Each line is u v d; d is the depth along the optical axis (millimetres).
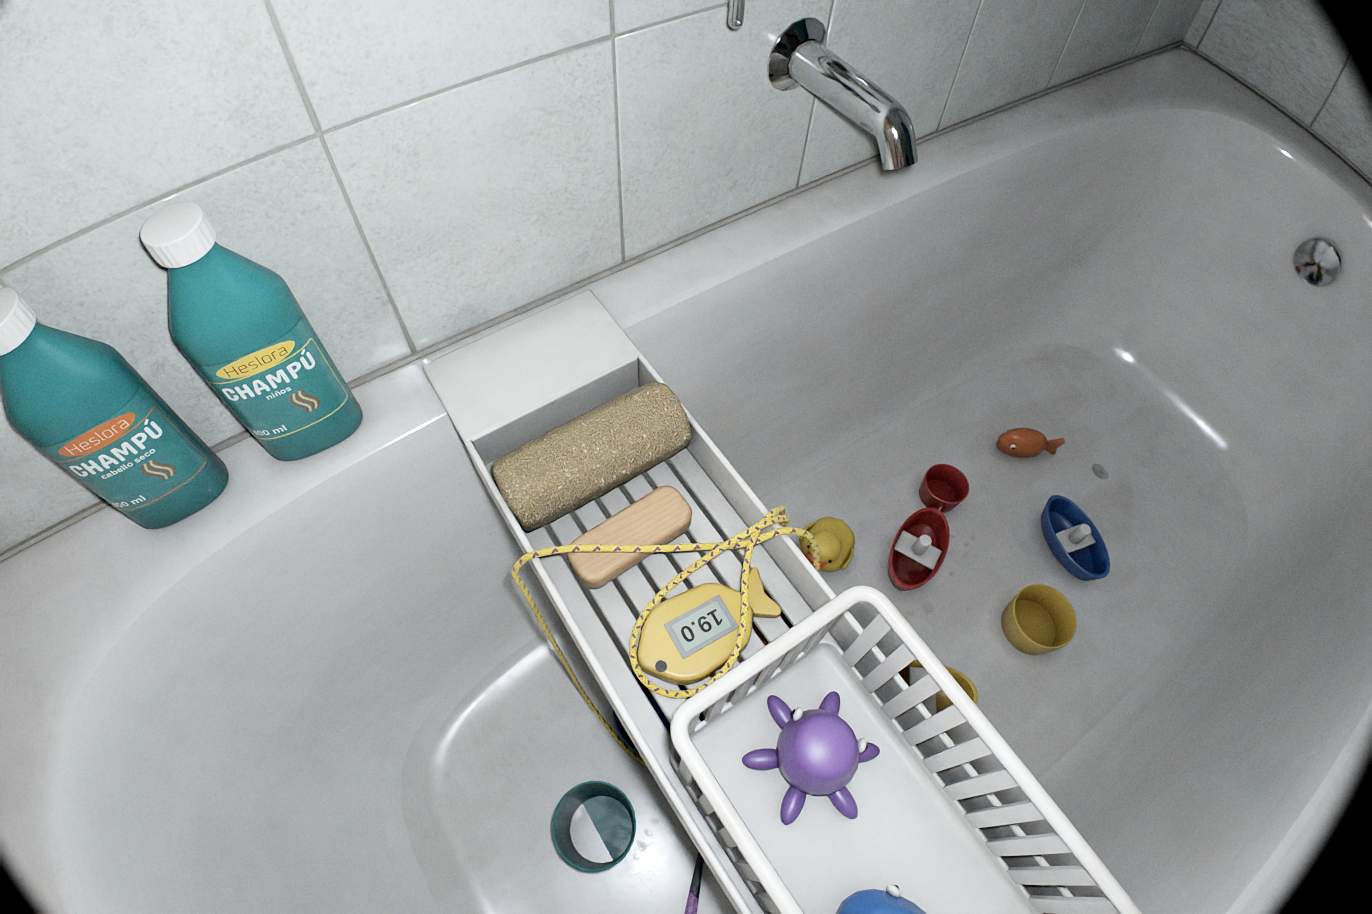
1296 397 871
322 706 654
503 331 571
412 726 763
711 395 747
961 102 723
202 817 500
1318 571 708
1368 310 753
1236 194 854
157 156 345
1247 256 877
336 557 566
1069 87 808
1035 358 1087
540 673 831
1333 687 475
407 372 556
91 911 349
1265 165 807
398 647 708
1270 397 902
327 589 583
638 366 569
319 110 379
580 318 579
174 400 464
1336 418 820
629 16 443
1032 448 978
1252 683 619
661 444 507
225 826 521
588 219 560
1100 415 1039
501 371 548
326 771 662
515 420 525
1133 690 797
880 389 969
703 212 632
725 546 457
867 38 575
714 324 655
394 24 367
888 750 429
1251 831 400
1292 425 880
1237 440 945
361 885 626
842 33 556
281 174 394
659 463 549
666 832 740
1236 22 818
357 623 641
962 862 391
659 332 617
